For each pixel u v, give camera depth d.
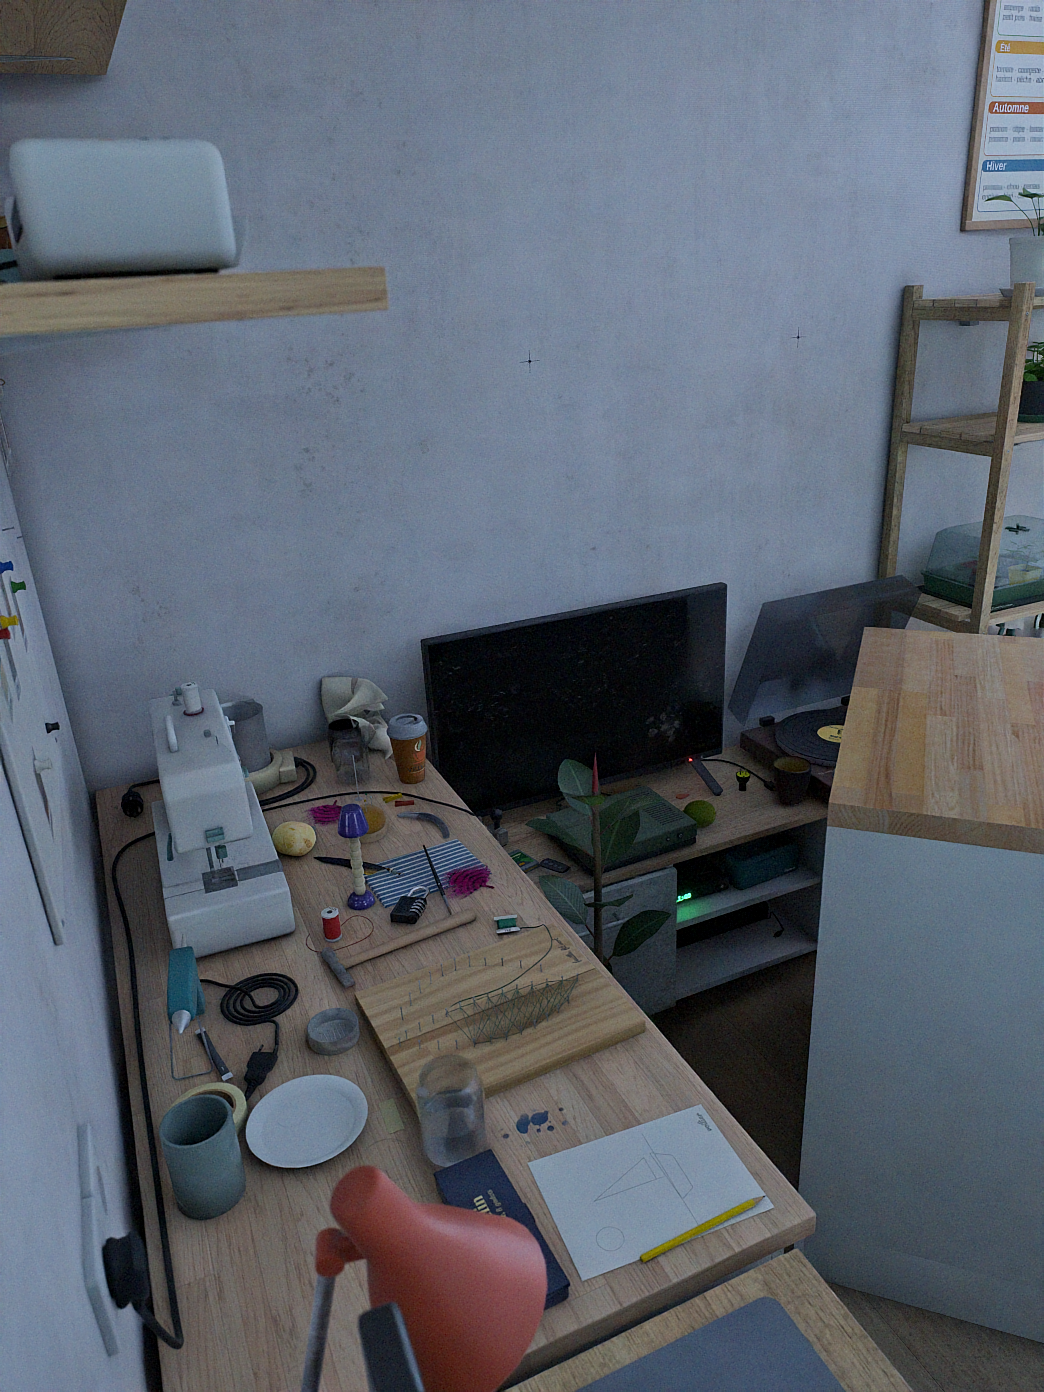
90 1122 0.905
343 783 1.915
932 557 2.672
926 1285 1.641
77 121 1.587
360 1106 1.143
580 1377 0.859
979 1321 1.630
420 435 1.987
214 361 1.788
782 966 2.494
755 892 2.275
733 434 2.285
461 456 2.037
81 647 1.861
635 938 1.822
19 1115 0.596
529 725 2.152
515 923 1.458
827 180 2.163
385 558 2.045
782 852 2.297
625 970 2.127
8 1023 0.626
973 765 1.447
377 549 2.031
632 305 2.077
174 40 1.603
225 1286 0.955
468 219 1.884
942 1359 1.585
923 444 2.373
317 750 2.059
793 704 2.647
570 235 1.974
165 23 1.590
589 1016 1.250
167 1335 0.809
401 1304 0.561
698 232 2.082
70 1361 0.583
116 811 1.859
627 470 2.205
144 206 0.517
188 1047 1.263
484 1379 0.558
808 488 2.425
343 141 1.752
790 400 2.317
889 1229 1.623
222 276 0.493
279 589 1.977
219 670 1.983
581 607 2.277
